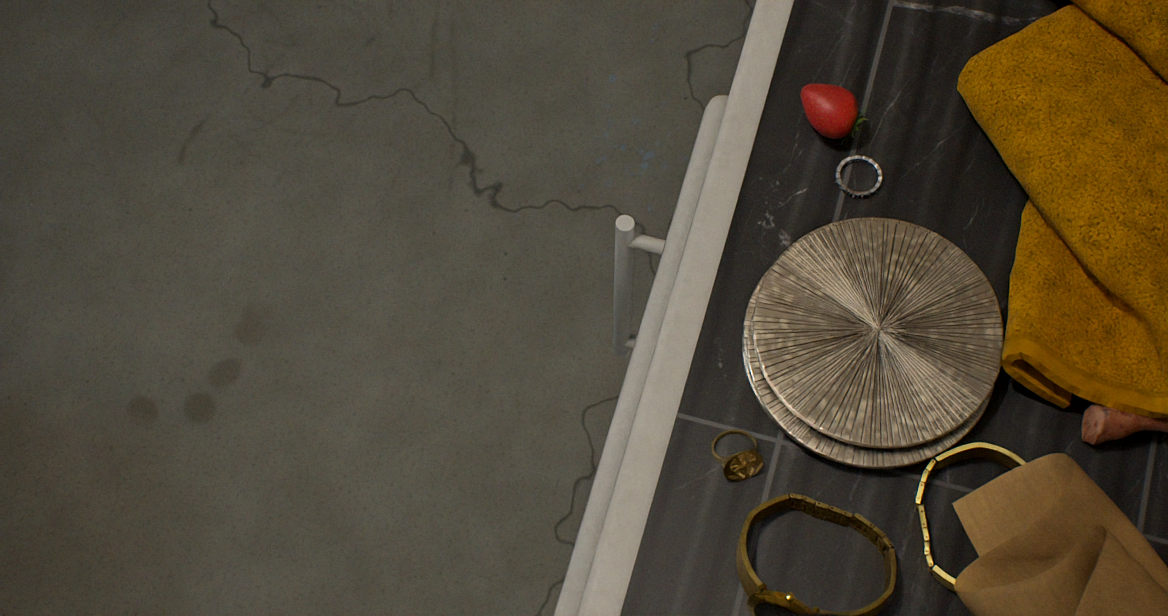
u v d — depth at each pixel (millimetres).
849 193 772
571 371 1746
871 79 800
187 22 1926
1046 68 768
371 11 1930
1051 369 709
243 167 1848
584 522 897
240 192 1835
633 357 936
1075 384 711
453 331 1766
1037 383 722
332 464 1707
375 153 1854
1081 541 653
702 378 738
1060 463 673
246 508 1689
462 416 1727
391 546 1671
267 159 1852
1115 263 719
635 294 1782
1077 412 730
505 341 1761
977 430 727
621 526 714
